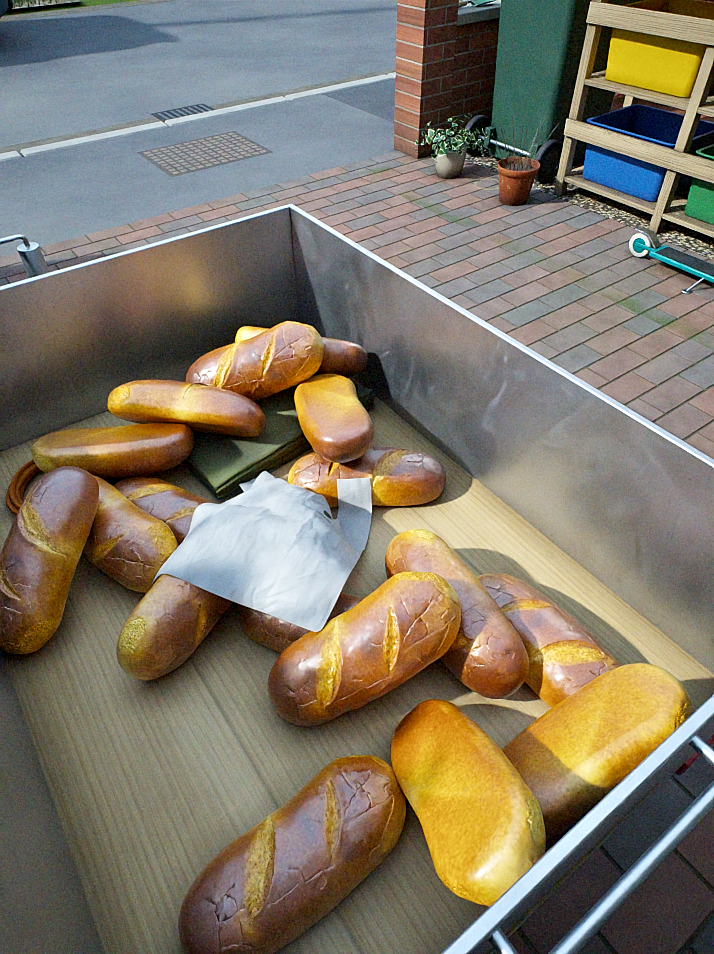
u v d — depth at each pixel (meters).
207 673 0.914
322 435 1.034
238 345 1.202
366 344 1.303
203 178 3.423
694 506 0.802
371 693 0.800
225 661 0.927
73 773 0.819
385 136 3.859
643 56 2.616
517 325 2.329
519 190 3.024
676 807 1.165
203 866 0.742
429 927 0.697
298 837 0.689
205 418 1.114
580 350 2.207
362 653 0.787
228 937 0.641
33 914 0.538
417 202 3.142
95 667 0.924
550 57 2.990
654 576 0.911
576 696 0.785
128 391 1.116
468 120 3.681
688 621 0.895
